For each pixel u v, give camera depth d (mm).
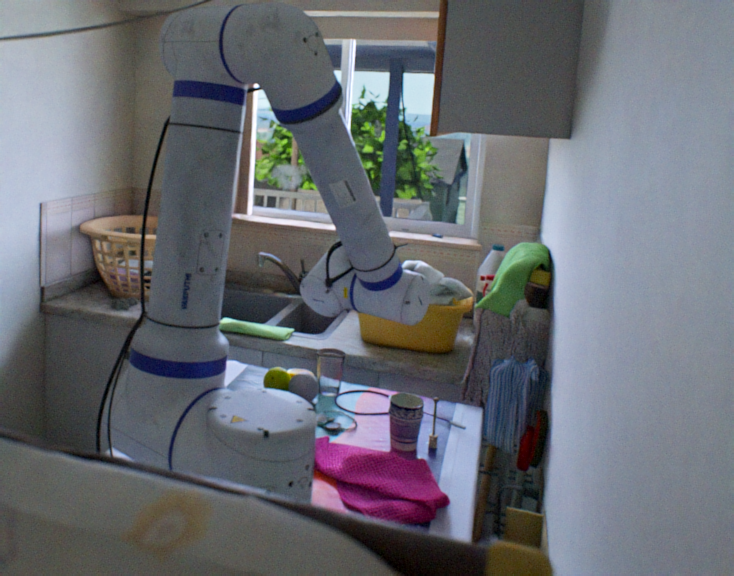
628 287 692
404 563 342
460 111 1638
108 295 2660
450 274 2651
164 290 1052
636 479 576
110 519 352
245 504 359
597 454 786
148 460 1036
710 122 456
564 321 1312
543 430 1430
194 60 1036
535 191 2529
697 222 465
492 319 1691
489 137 2563
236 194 2911
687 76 531
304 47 957
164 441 1005
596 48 1200
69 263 2671
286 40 948
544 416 1463
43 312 2525
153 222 2902
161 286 1055
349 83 2820
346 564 334
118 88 2902
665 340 522
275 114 1045
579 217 1218
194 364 1036
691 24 533
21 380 2473
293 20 953
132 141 3047
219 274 1074
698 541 400
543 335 1659
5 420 2410
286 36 947
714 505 379
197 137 1036
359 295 1318
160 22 2956
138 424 1044
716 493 377
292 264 2859
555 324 1505
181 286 1044
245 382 1762
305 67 968
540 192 2524
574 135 1475
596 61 1181
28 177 2410
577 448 960
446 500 1237
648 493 530
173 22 1073
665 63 616
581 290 1087
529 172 2530
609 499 687
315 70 980
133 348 1066
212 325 1073
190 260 1043
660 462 503
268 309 2778
